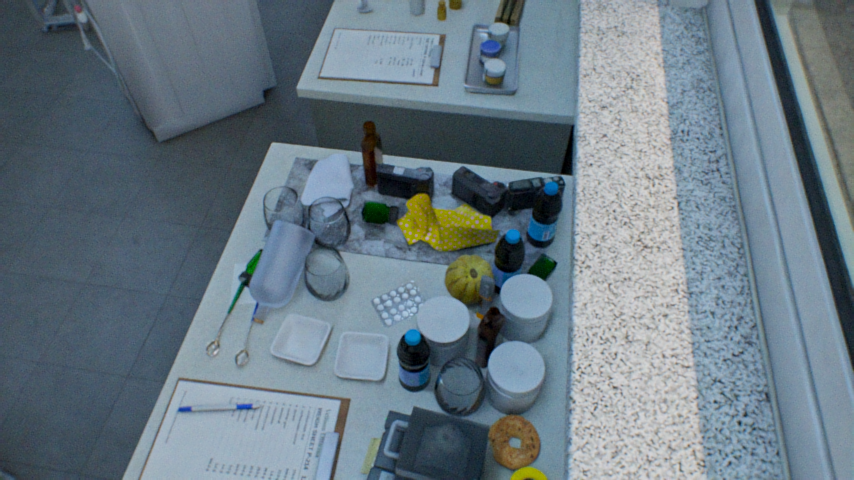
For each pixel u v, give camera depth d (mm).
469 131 1622
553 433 1051
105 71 3100
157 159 2724
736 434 490
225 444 1045
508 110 1545
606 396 511
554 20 1765
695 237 608
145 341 2185
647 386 516
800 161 535
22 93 3008
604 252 599
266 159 1453
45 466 1928
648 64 769
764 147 599
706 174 657
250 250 1294
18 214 2547
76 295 2305
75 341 2189
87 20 2283
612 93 738
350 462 1028
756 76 641
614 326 550
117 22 2328
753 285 567
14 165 2716
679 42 795
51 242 2457
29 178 2668
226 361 1142
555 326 1174
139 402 2049
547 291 1105
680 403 506
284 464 1023
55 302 2288
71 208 2562
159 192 2607
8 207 2571
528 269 1249
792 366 486
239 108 2889
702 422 497
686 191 643
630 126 703
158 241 2451
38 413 2032
